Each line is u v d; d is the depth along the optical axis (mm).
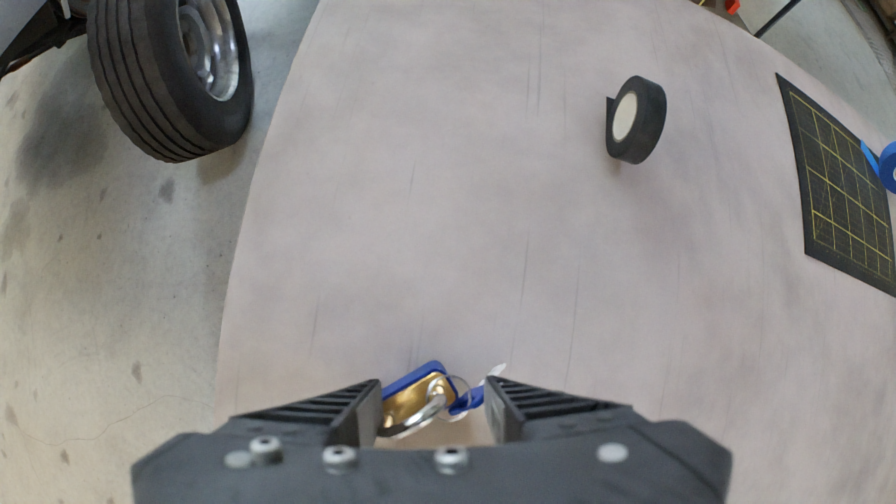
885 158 244
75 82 1076
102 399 878
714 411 209
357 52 239
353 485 54
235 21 917
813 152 256
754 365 216
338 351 205
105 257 964
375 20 245
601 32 256
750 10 1388
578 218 226
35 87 1066
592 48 252
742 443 205
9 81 1068
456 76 239
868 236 248
